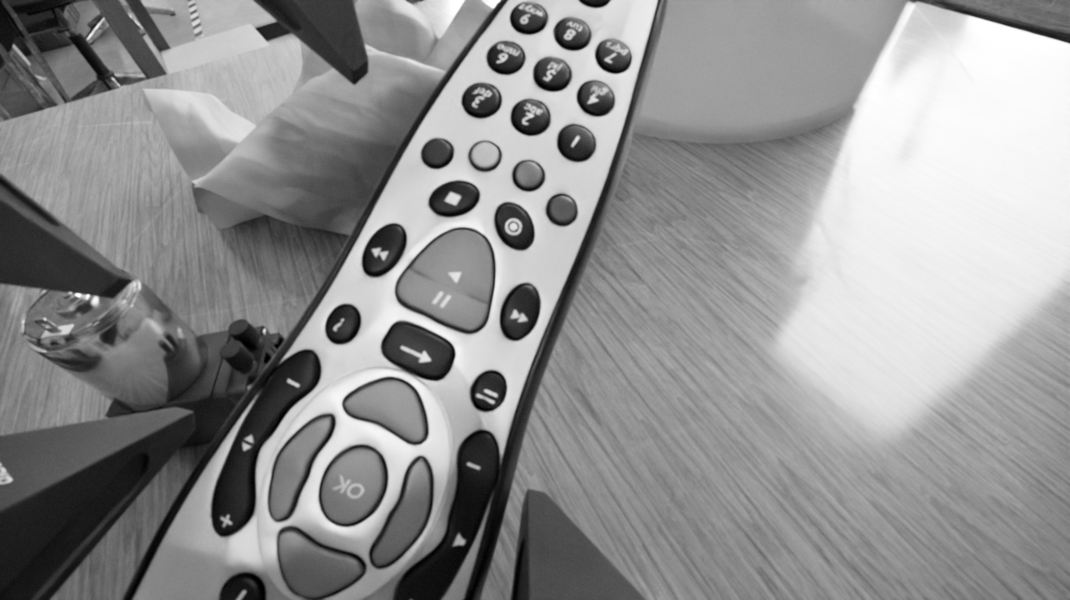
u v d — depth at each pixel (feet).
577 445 0.696
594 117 0.312
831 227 0.931
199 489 0.277
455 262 0.287
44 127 1.533
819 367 0.741
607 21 0.327
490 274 0.287
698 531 0.609
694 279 0.878
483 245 0.289
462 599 0.277
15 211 0.223
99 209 1.203
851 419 0.684
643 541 0.607
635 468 0.667
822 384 0.722
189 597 0.267
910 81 1.243
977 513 0.593
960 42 1.349
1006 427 0.657
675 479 0.653
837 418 0.687
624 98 0.319
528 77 0.313
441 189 0.293
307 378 0.279
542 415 0.731
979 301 0.792
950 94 1.188
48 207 1.230
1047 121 1.083
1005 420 0.663
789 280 0.856
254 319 0.914
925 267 0.847
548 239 0.296
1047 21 1.571
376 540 0.298
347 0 0.288
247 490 0.272
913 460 0.640
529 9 0.322
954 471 0.627
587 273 0.912
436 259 0.287
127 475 0.290
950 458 0.638
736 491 0.636
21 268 0.227
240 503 0.271
